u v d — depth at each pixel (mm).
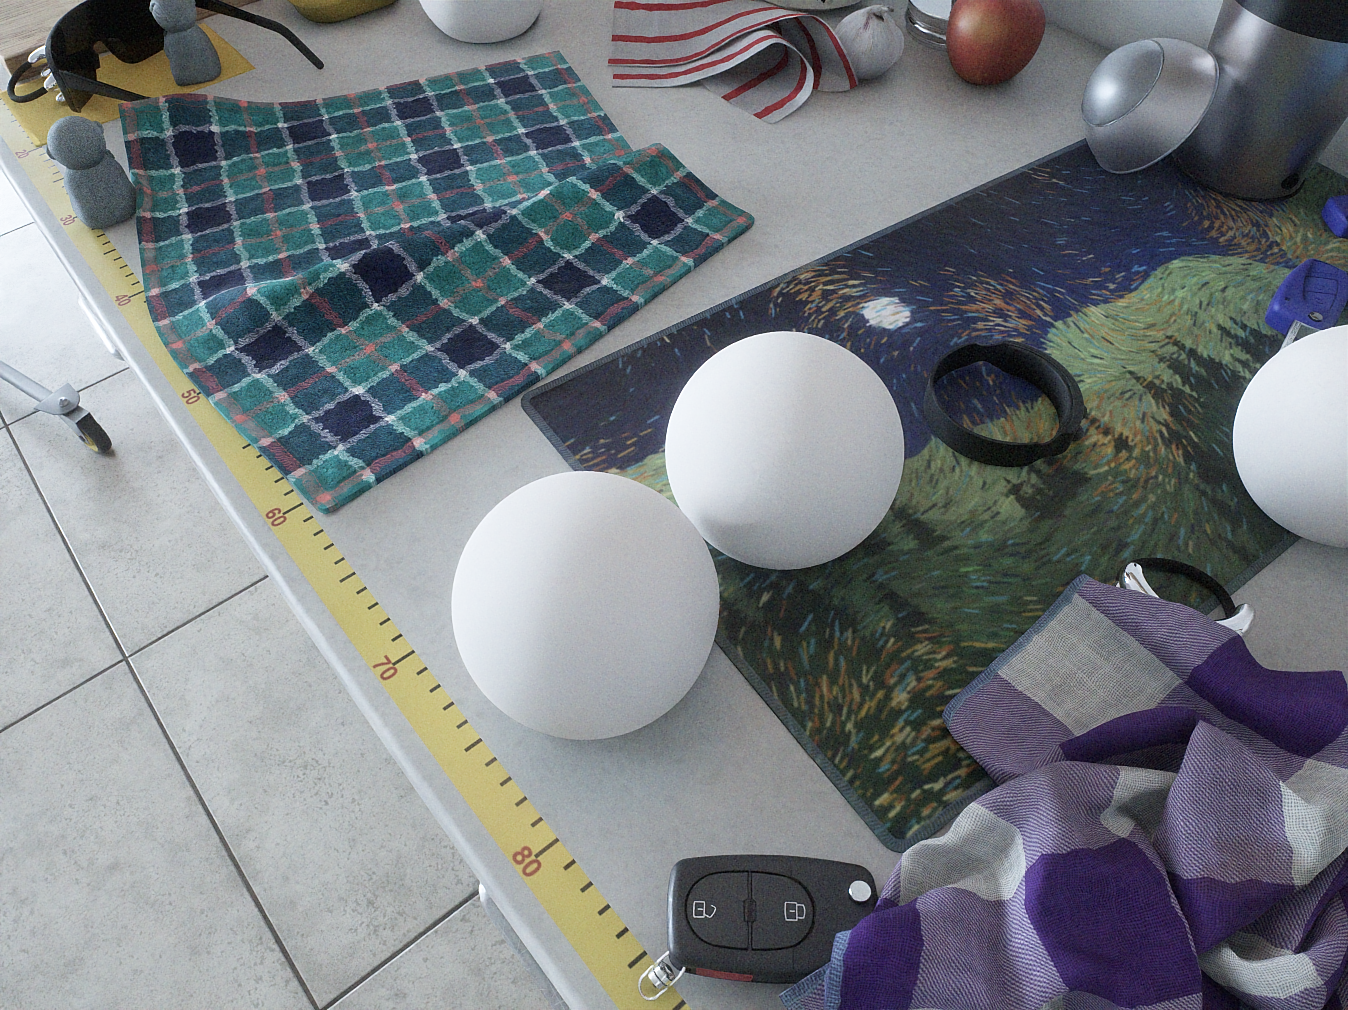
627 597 312
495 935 1071
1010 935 297
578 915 324
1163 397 477
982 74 648
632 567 315
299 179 589
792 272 536
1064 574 410
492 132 622
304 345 494
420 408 466
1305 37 499
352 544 421
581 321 505
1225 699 344
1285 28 502
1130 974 287
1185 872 302
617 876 333
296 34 719
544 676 314
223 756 1202
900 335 504
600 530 318
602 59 691
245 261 538
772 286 528
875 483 368
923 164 607
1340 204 559
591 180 561
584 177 562
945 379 484
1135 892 301
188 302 516
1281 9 498
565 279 527
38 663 1282
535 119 631
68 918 1075
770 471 356
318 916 1082
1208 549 418
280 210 569
